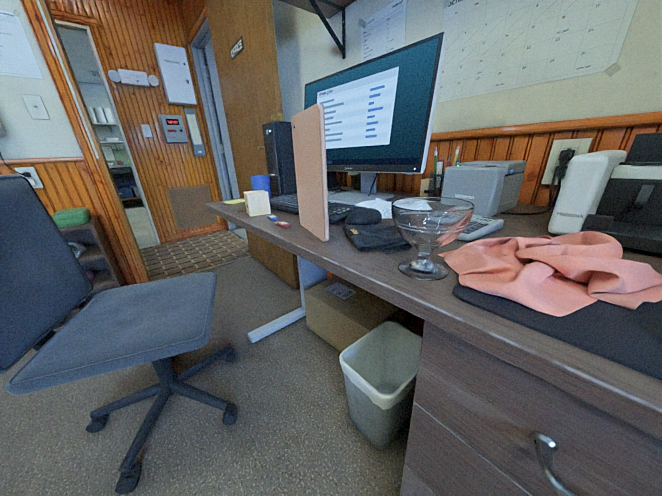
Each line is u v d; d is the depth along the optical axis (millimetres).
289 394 981
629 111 545
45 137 1363
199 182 2937
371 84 727
